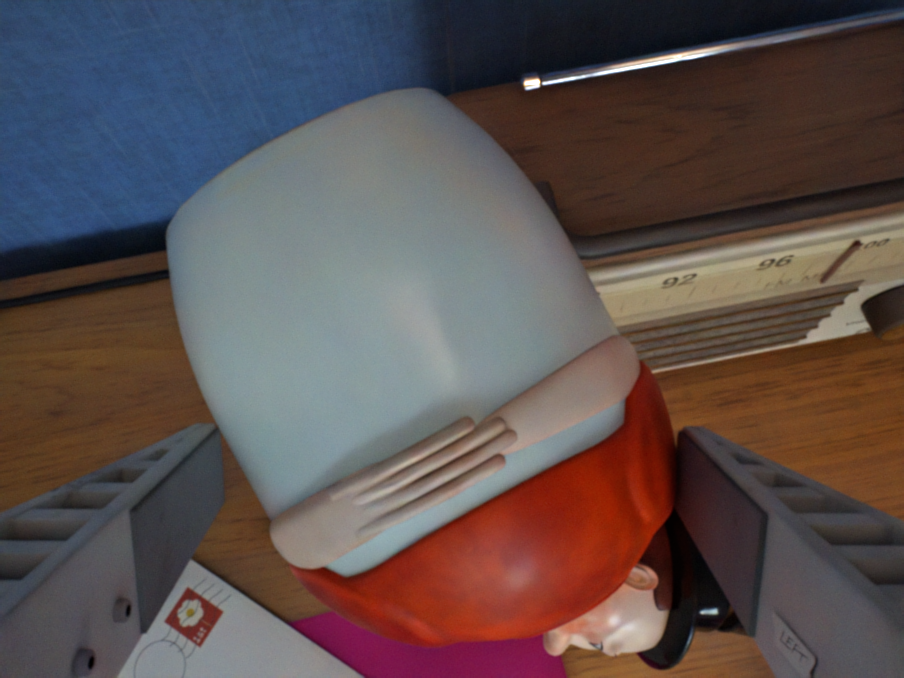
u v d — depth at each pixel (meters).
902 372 0.387
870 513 0.105
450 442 0.117
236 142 0.393
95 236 0.447
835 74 0.271
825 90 0.269
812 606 0.094
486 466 0.117
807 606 0.095
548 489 0.121
